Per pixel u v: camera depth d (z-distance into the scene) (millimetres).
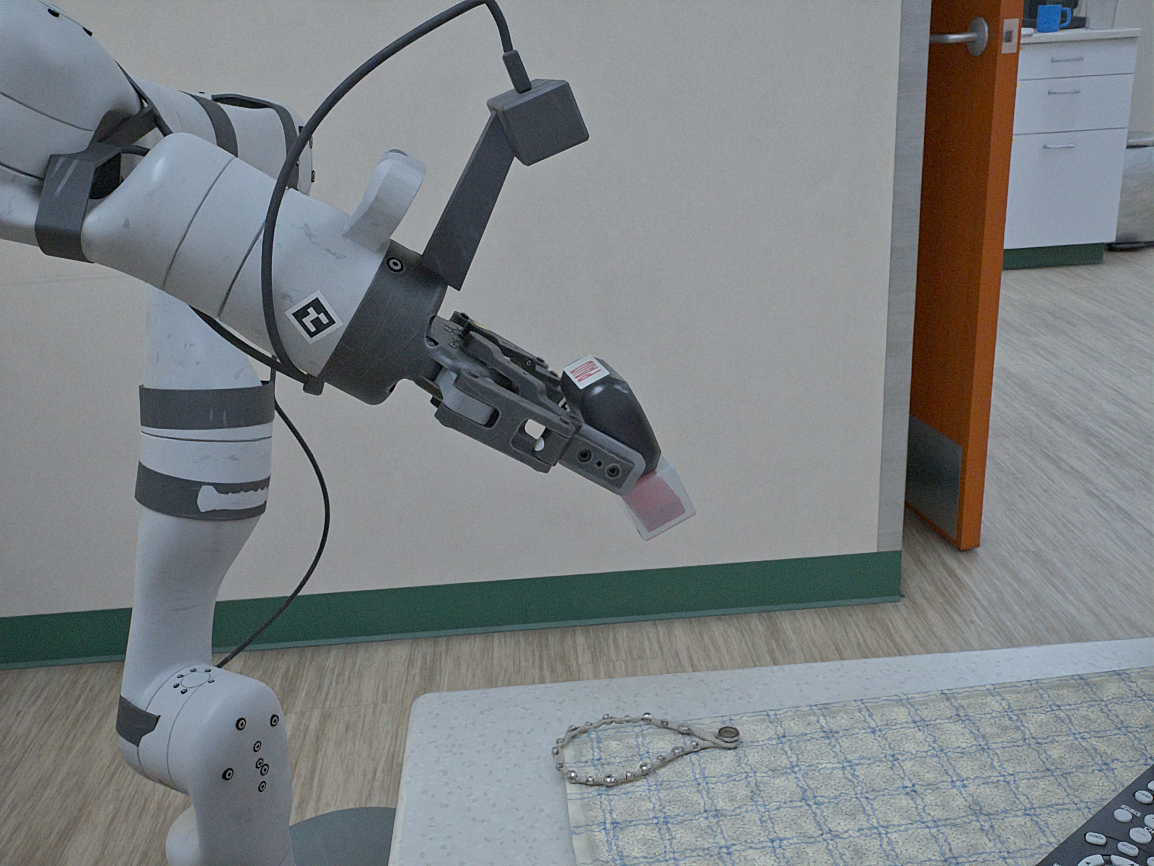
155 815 1659
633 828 499
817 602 2120
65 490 1965
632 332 1921
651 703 594
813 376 1968
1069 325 3747
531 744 567
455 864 490
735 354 1945
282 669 2015
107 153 501
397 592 2067
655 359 1941
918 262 2291
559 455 506
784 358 1953
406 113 1775
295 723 1858
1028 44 4154
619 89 1780
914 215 1876
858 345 1952
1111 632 1982
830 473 2035
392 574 2057
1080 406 3034
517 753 560
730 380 1962
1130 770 518
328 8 1715
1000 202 2036
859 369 1968
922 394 2345
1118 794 472
